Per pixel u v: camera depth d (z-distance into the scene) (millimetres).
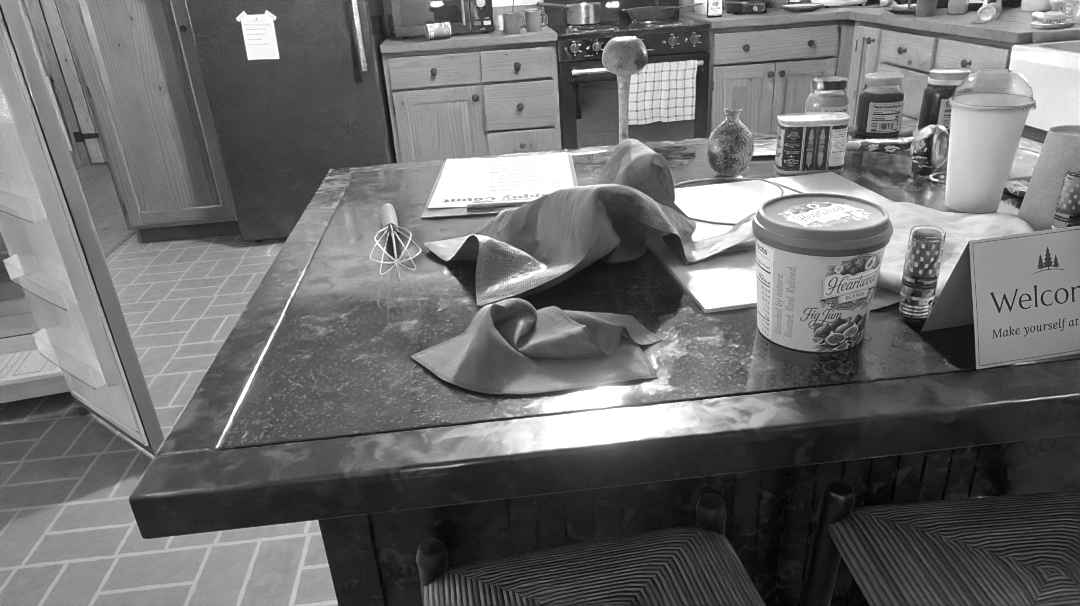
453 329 728
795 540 1007
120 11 3390
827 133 1100
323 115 3519
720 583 789
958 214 930
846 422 554
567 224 826
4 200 2007
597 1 4089
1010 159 903
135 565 1764
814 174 1116
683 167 1210
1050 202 835
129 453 2185
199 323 2978
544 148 3842
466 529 952
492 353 631
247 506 532
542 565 824
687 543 848
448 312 764
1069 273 610
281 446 565
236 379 663
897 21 3276
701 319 715
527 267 834
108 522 1910
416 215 1065
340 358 688
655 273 823
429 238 973
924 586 768
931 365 615
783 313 643
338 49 3404
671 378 621
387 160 3638
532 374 634
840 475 967
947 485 992
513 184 1164
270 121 3507
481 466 538
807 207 656
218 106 3457
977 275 597
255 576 1708
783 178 1107
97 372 2094
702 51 3725
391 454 548
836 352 643
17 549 1839
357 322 755
